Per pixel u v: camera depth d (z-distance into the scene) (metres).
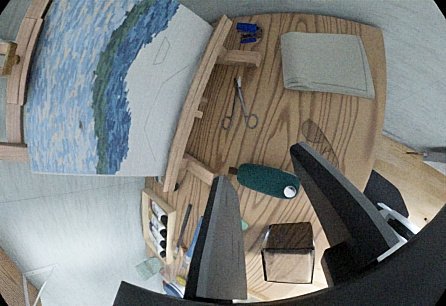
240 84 0.248
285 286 0.204
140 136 0.187
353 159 0.155
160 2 0.107
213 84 0.284
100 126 0.139
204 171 0.276
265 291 0.228
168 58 0.162
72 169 0.124
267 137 0.230
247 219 0.254
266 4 0.186
